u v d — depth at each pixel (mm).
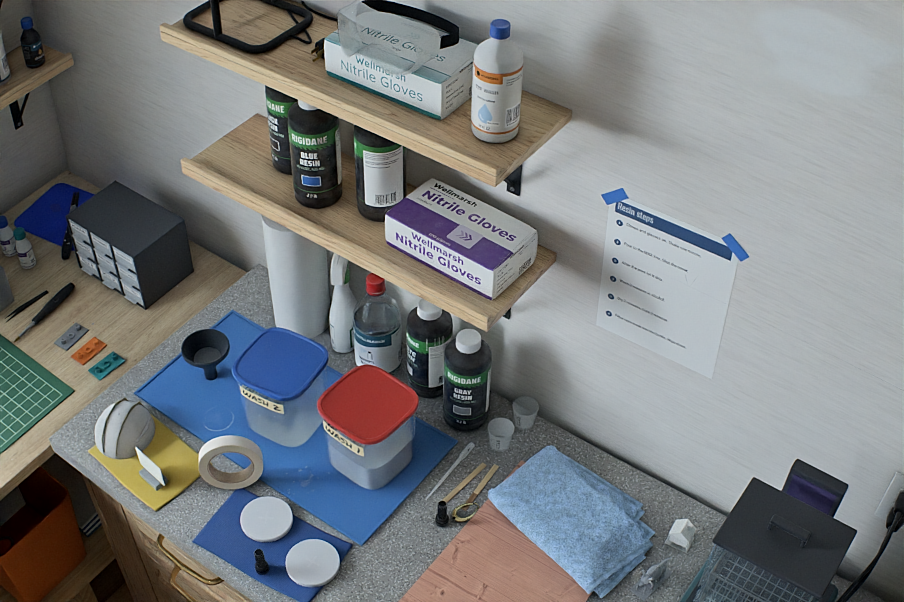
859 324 1500
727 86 1407
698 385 1771
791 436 1710
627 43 1462
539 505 1862
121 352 2193
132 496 1884
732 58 1376
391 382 1896
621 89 1515
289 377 1896
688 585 1793
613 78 1512
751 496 1545
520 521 1844
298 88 1606
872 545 1739
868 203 1378
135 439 1934
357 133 1717
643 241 1660
